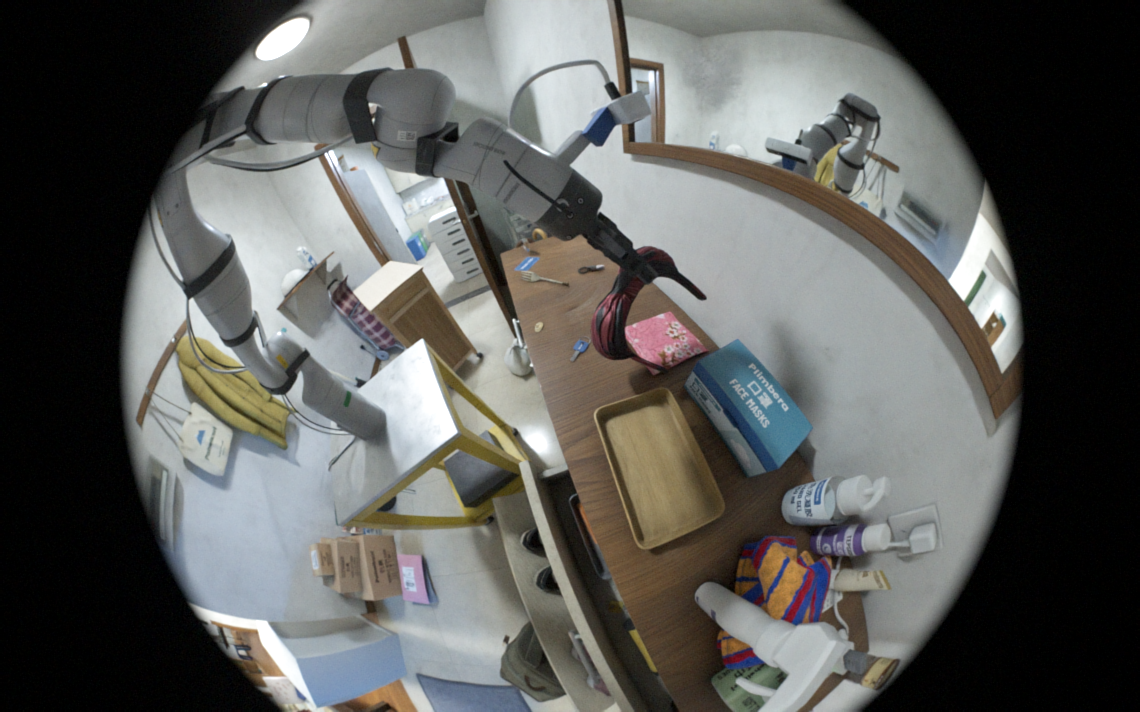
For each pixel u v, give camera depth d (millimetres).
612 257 205
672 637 135
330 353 1238
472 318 2040
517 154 139
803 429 198
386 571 694
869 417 122
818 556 133
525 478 322
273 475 463
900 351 76
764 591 121
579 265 618
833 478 176
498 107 988
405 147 107
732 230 260
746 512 216
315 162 591
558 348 437
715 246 309
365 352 1710
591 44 193
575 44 217
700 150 213
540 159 148
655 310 465
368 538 734
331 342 1270
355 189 1115
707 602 135
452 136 143
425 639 513
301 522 506
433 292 1164
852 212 80
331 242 1140
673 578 189
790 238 177
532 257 693
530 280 596
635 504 256
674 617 154
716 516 209
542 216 191
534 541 478
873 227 66
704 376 284
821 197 105
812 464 220
